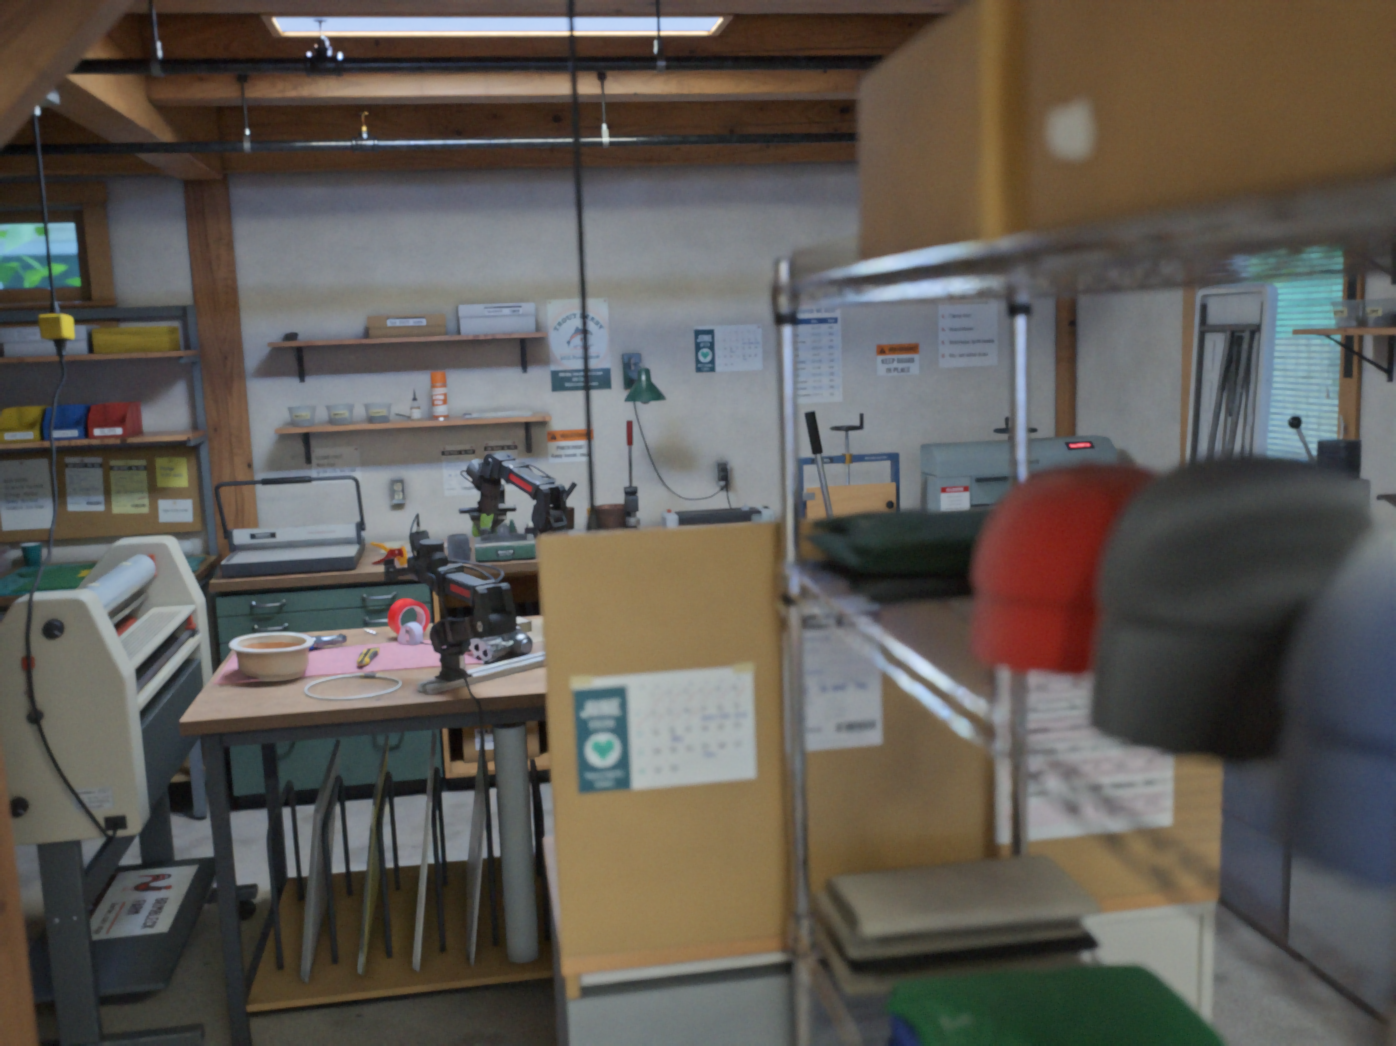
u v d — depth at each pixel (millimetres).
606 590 1784
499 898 3852
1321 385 4332
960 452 5362
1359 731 700
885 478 5976
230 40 4018
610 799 1828
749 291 5750
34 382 5321
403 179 5445
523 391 5650
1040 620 1147
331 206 5413
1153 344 5340
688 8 3139
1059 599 1134
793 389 1696
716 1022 1908
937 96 1133
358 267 5465
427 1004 3511
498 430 5656
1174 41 753
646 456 5779
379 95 4113
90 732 3048
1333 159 628
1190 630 912
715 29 3771
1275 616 887
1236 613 891
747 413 5827
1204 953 2027
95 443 5034
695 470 5824
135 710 3112
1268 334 4522
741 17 4261
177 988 3651
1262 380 4544
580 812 1823
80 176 5230
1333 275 1130
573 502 5755
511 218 5539
